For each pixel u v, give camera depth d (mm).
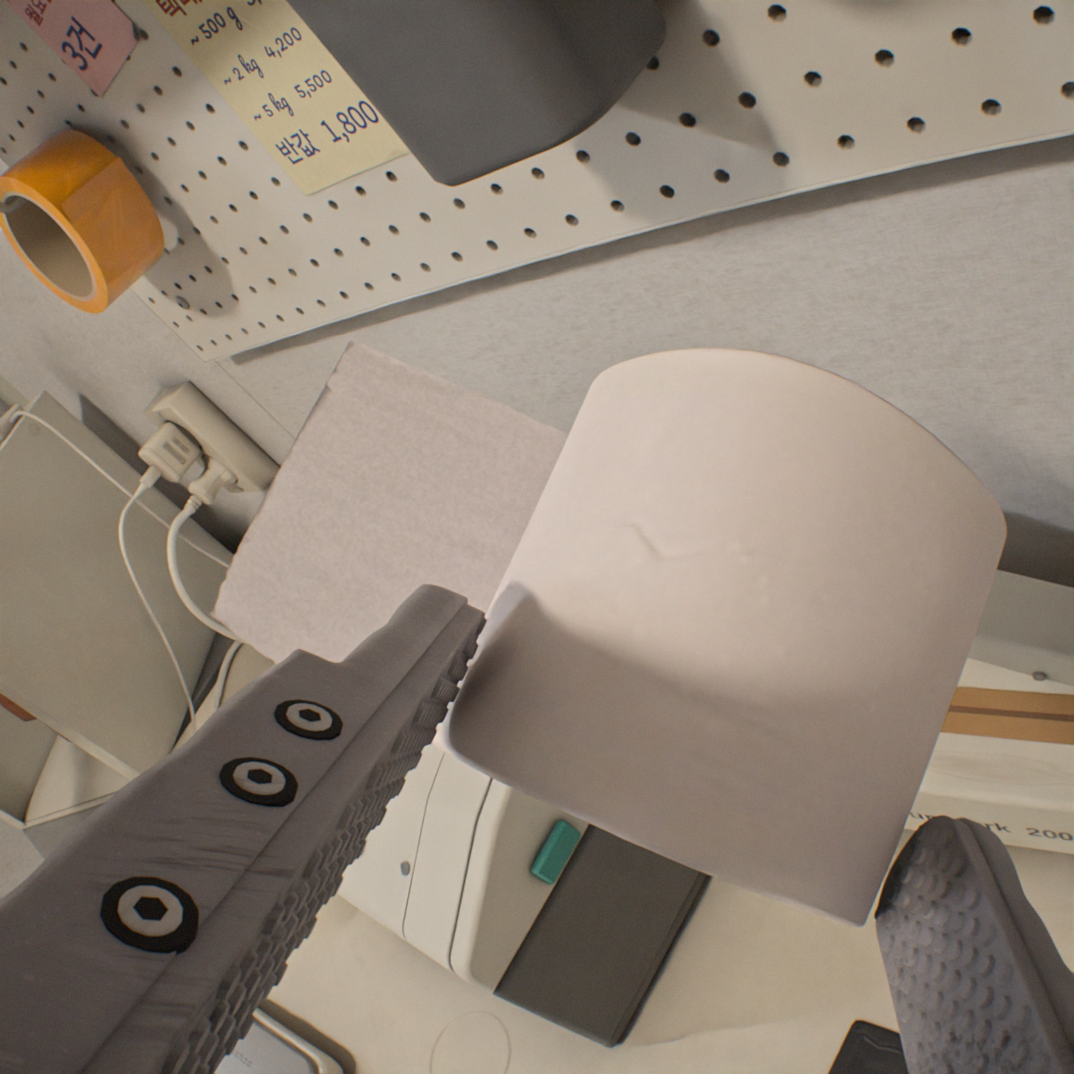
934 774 356
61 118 480
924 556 135
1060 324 319
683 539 131
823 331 386
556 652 135
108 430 997
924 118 261
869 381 396
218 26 365
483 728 139
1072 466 373
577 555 142
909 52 245
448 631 128
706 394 139
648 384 149
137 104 439
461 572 201
